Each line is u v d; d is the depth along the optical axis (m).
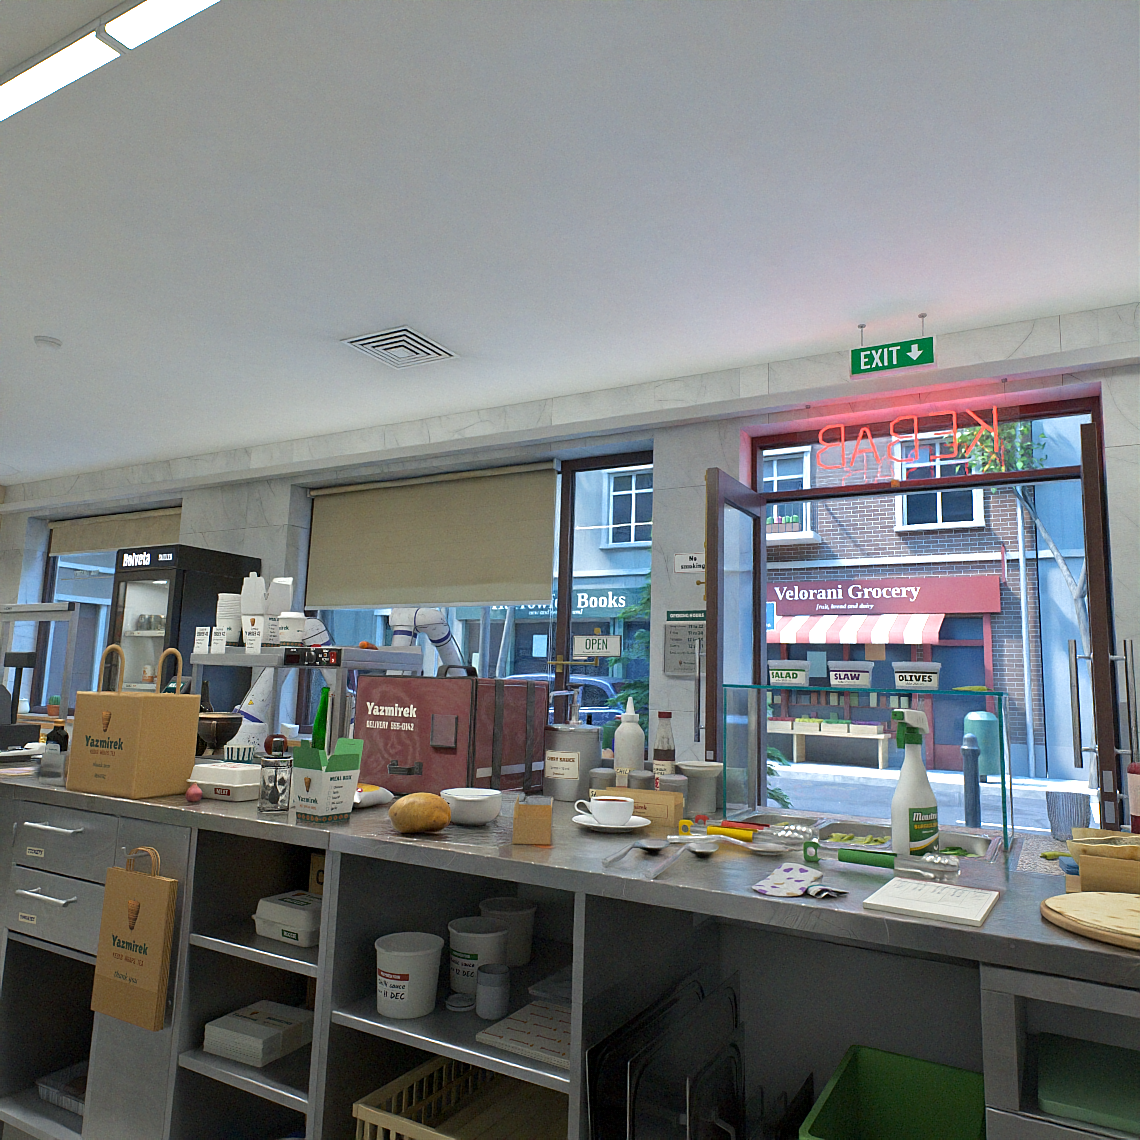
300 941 1.749
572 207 2.810
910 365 3.491
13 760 2.686
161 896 1.836
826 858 1.488
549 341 3.909
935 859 1.390
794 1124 1.572
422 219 2.913
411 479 5.268
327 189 2.754
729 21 2.013
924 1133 1.422
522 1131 1.746
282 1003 2.032
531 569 4.784
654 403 4.356
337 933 1.627
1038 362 3.421
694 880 1.323
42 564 7.247
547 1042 1.466
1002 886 1.356
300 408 5.000
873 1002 1.724
